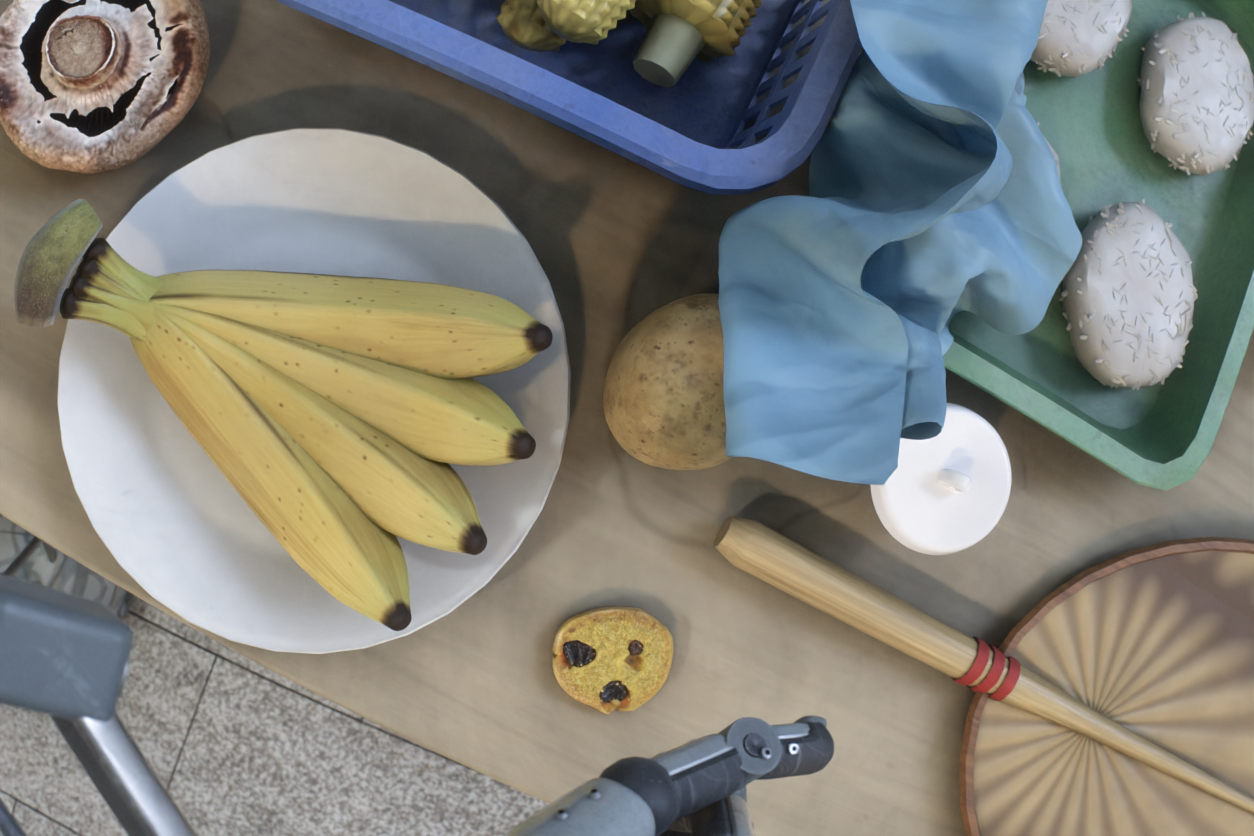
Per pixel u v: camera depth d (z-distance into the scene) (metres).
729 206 0.442
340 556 0.363
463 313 0.370
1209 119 0.442
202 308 0.364
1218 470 0.463
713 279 0.440
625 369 0.376
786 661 0.437
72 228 0.332
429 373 0.378
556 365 0.408
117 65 0.379
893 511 0.398
